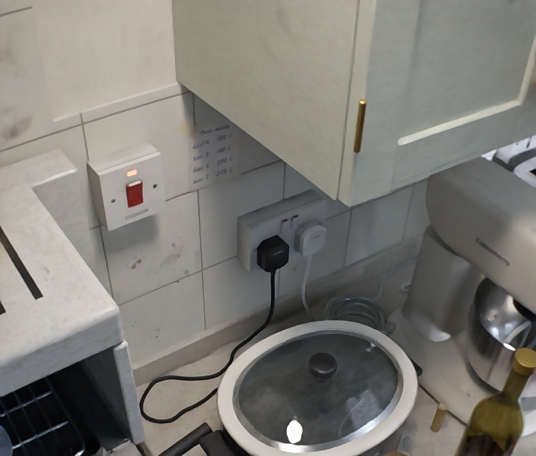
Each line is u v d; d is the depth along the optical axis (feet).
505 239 3.013
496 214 3.022
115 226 2.838
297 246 3.580
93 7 2.298
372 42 1.678
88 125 2.590
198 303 3.670
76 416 2.435
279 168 3.345
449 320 3.756
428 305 3.751
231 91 2.367
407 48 1.760
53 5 2.212
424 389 3.761
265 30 2.027
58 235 2.064
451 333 3.856
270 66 2.092
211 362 3.894
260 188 3.363
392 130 1.951
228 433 2.979
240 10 2.092
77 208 2.493
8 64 2.240
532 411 3.504
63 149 2.598
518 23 1.977
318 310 4.184
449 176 3.213
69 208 2.473
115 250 3.096
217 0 2.179
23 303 1.858
